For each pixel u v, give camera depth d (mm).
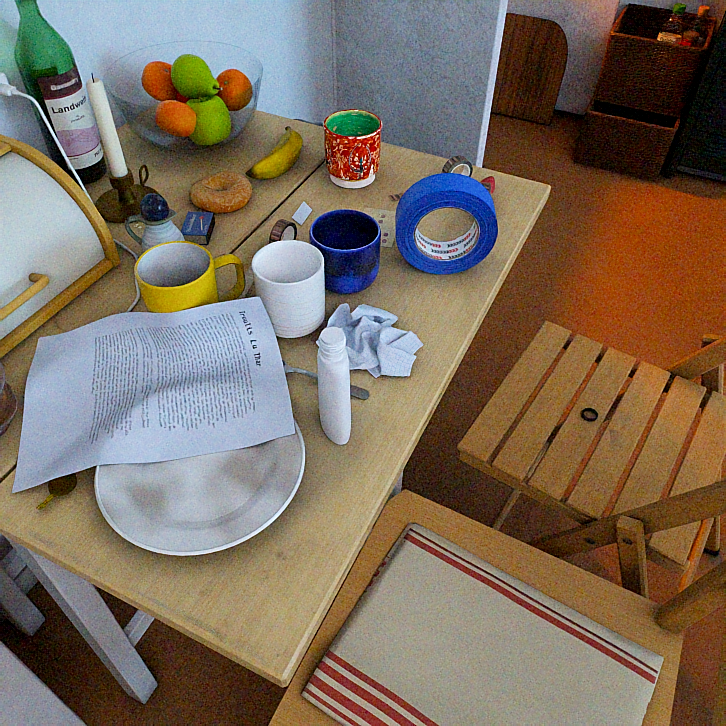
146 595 572
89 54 1045
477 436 1050
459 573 887
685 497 806
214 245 905
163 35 1176
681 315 1908
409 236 825
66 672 1233
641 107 2323
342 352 603
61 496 637
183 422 685
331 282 814
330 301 831
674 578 1368
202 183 964
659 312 1916
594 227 2194
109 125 870
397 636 829
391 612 849
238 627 555
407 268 876
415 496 975
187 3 1203
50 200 786
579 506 966
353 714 758
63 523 618
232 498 631
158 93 1057
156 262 748
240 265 754
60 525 617
